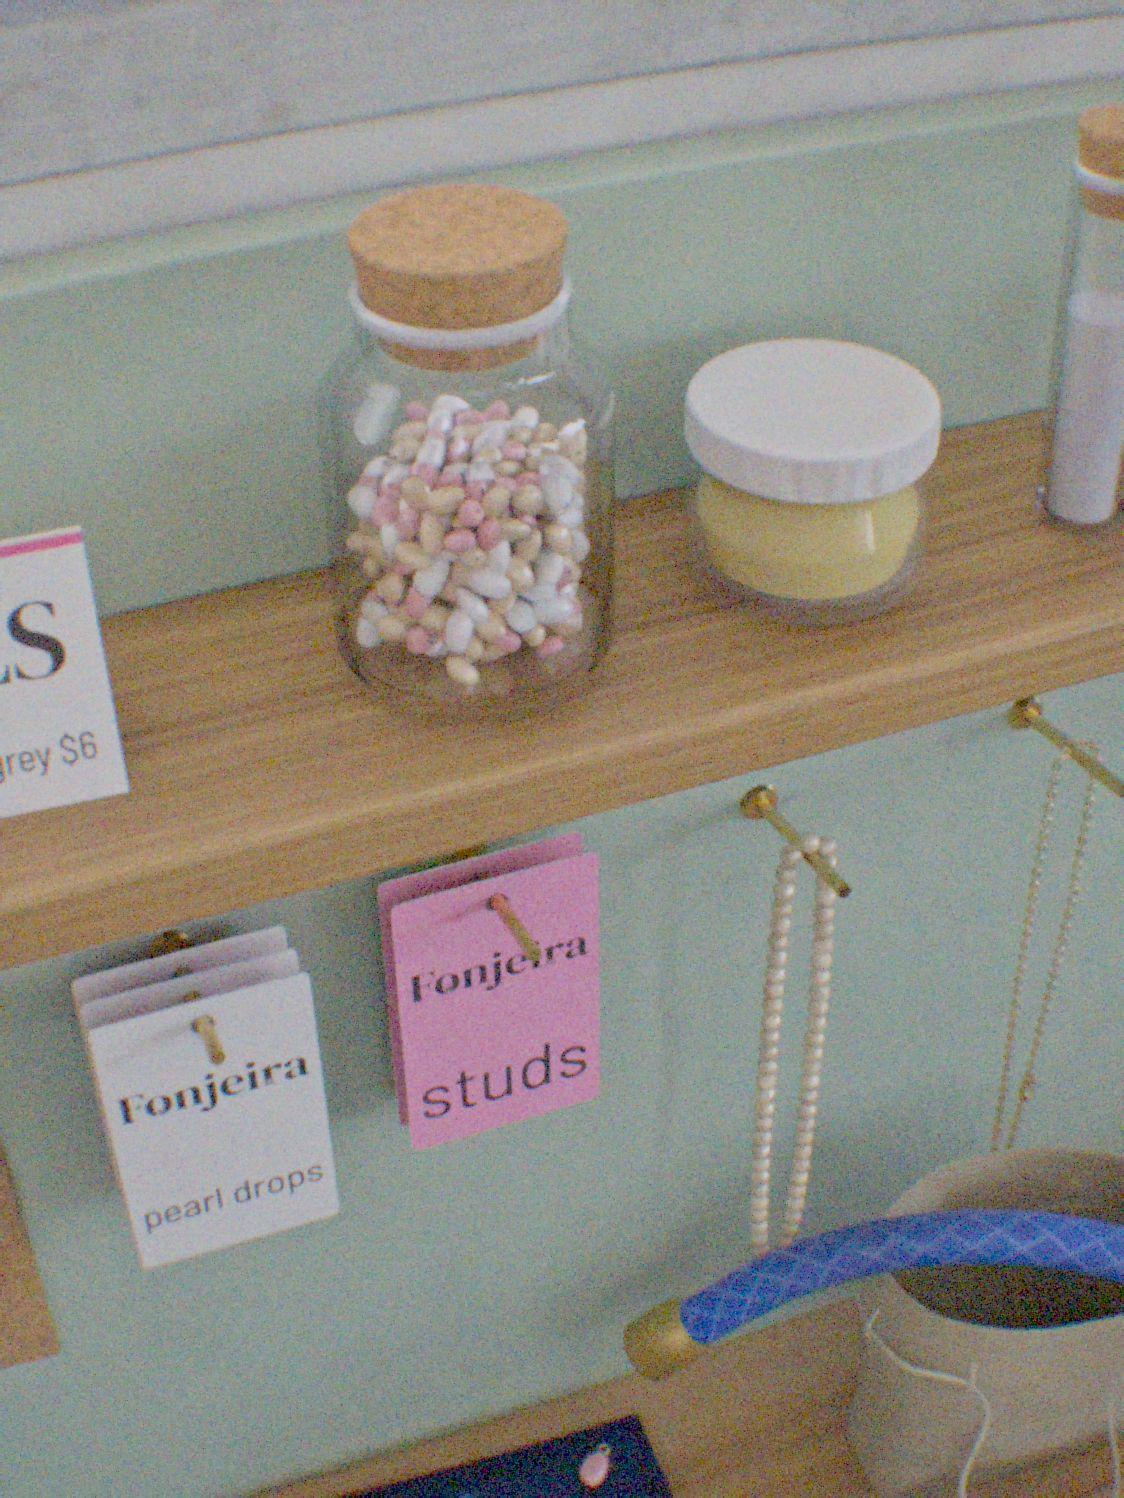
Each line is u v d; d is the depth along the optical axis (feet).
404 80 1.481
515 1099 1.938
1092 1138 2.481
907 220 1.642
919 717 1.534
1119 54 1.702
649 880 1.952
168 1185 1.785
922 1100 2.305
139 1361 2.079
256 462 1.555
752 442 1.475
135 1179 1.767
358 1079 1.960
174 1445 2.178
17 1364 1.988
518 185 1.519
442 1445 2.336
